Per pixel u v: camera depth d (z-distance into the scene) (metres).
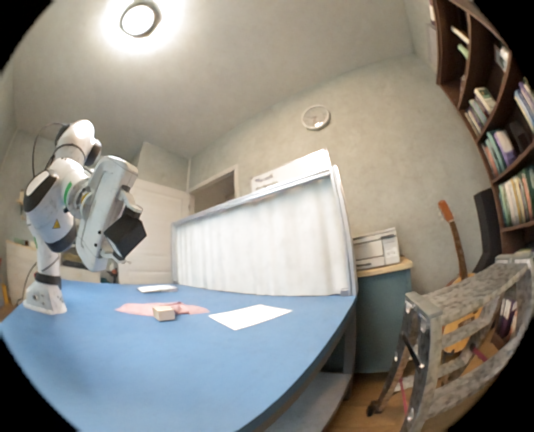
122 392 0.108
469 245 0.686
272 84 1.778
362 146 1.372
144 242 2.031
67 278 1.304
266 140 2.047
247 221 1.294
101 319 0.383
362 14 0.813
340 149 1.495
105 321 0.379
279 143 1.923
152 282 1.959
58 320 0.216
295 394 0.212
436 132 0.953
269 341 0.400
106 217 0.213
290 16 0.969
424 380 0.115
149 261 2.015
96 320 0.358
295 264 1.007
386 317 0.684
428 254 0.909
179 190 2.683
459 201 0.798
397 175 1.160
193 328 0.493
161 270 2.120
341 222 0.841
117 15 0.544
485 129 0.379
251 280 1.173
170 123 2.165
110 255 0.212
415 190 1.054
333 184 0.901
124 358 0.216
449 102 0.838
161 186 2.430
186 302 0.876
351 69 1.505
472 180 0.722
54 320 0.199
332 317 0.514
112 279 2.170
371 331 0.707
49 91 0.762
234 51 1.322
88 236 0.208
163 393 0.148
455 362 0.202
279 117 2.000
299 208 1.069
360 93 1.430
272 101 2.039
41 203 0.153
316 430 0.245
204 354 0.321
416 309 0.263
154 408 0.103
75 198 0.203
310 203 1.015
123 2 0.445
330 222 0.933
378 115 1.303
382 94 1.285
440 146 0.930
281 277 1.042
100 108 1.501
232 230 1.355
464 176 0.777
